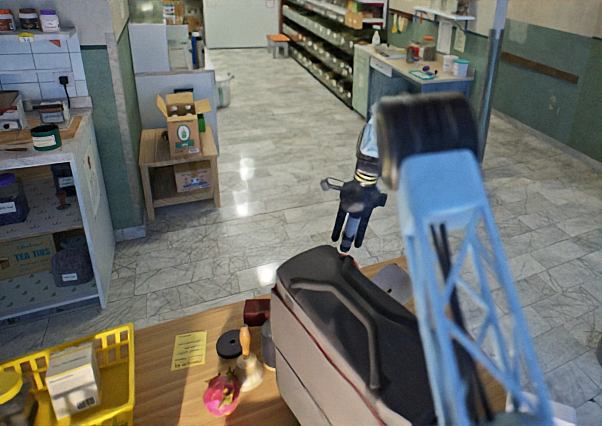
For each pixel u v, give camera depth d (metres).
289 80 6.149
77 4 2.096
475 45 3.604
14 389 0.807
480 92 3.601
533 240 2.932
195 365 1.011
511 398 0.421
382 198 1.030
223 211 2.975
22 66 2.069
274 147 4.016
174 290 2.254
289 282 0.845
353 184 1.006
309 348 0.784
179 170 2.929
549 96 4.530
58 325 1.991
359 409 0.679
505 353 0.440
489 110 3.676
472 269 2.604
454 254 2.731
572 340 2.144
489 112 3.684
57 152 1.752
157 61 3.084
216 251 2.575
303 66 6.827
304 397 0.851
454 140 0.485
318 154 3.949
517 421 0.354
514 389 0.361
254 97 5.330
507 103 5.121
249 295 2.266
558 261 2.734
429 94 0.518
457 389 0.355
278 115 4.808
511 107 5.066
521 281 2.533
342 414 0.722
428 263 0.409
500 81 5.194
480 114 3.642
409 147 0.469
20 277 2.122
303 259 0.892
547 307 2.347
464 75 3.636
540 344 2.107
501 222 3.114
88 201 1.993
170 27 4.204
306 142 4.179
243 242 2.677
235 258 2.531
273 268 2.478
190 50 3.653
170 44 3.985
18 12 2.000
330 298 0.802
